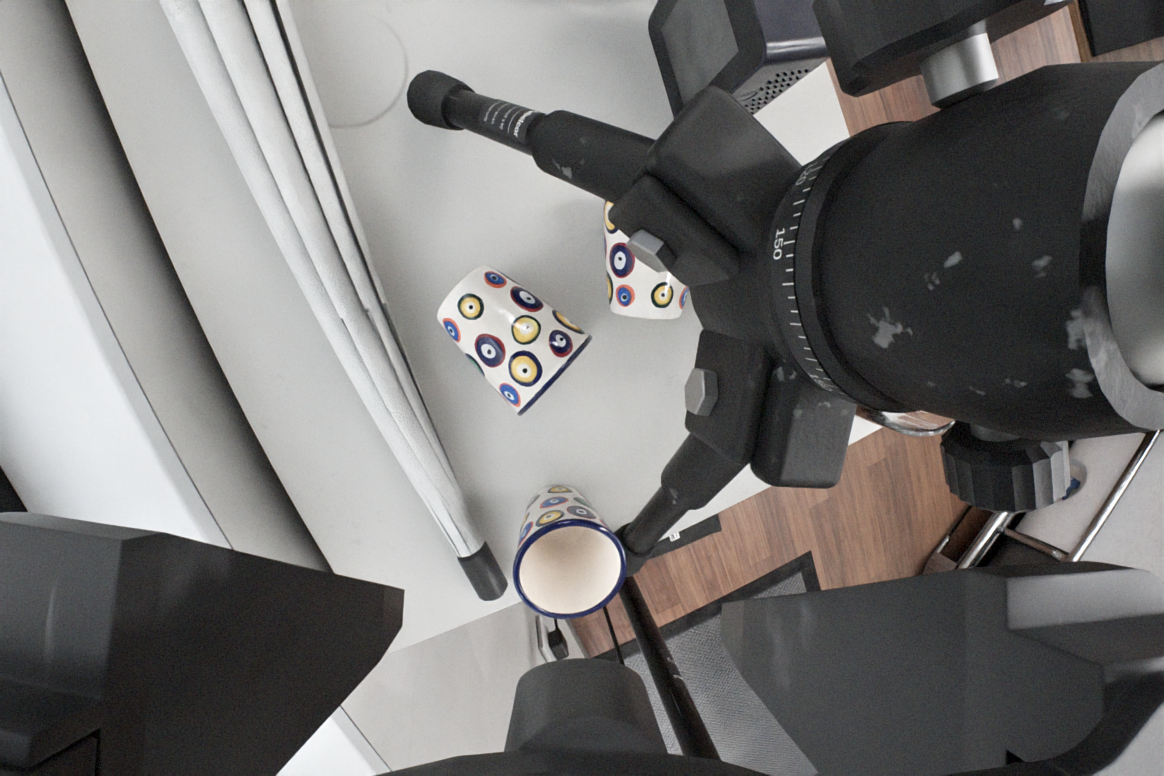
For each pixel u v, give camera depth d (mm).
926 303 55
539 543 241
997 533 1128
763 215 98
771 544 1127
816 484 111
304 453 223
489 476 242
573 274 235
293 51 176
